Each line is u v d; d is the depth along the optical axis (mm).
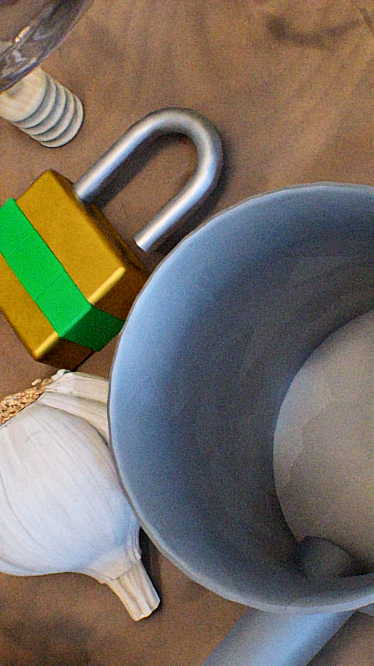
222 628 289
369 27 309
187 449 221
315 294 251
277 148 314
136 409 207
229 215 201
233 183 319
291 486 285
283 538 267
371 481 275
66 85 357
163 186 330
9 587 323
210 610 292
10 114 331
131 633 301
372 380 281
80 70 356
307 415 287
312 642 238
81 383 286
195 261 207
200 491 218
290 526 282
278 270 223
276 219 203
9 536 263
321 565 245
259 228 205
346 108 307
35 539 264
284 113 316
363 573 247
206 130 310
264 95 321
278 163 313
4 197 358
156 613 299
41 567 271
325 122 309
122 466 199
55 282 313
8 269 323
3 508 262
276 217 202
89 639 307
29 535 263
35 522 262
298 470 285
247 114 322
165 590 299
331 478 280
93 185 326
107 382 289
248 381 260
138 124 321
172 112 317
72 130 348
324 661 274
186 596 296
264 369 267
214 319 223
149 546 304
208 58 333
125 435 203
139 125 321
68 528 266
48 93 333
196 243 204
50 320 310
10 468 265
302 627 237
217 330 228
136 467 201
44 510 263
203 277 211
